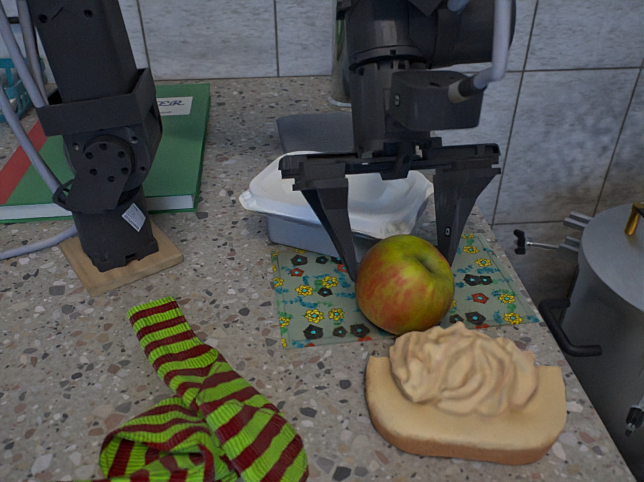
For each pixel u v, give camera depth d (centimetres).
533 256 115.9
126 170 43.3
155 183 58.8
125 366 41.2
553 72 93.6
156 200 57.6
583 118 98.8
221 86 88.1
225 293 47.8
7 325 44.8
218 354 40.0
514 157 102.3
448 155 43.6
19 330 44.3
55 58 39.1
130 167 42.8
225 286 48.6
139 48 87.2
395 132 39.8
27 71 38.7
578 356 78.4
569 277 119.9
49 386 39.8
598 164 104.4
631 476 33.9
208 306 46.5
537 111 97.4
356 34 40.3
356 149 41.6
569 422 37.1
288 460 33.9
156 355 40.0
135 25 85.2
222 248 53.1
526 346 42.6
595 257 79.1
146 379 40.2
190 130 69.5
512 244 113.7
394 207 48.9
